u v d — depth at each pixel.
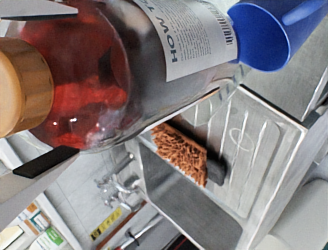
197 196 1.892
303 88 0.659
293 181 1.195
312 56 0.601
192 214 1.849
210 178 1.141
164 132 1.135
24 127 0.157
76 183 1.517
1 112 0.151
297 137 0.754
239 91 0.792
